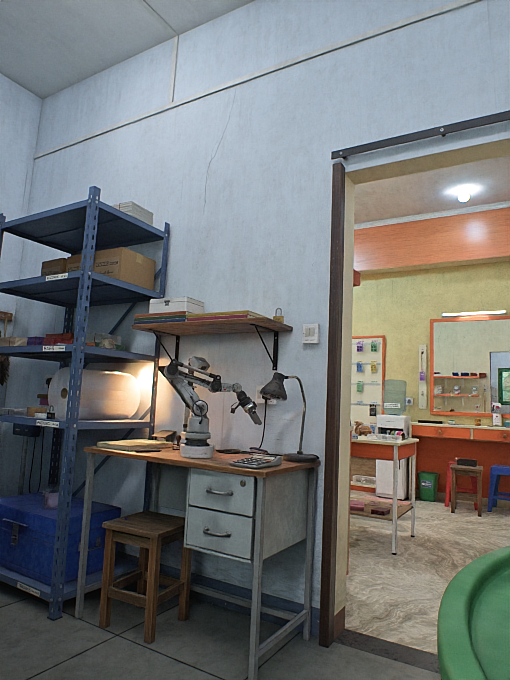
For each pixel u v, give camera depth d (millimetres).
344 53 2358
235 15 2783
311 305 2256
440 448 5394
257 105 2598
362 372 5993
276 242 2408
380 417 5405
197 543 1803
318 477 2118
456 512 4666
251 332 2392
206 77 2831
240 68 2701
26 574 2253
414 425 5306
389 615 2259
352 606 2348
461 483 5229
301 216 2354
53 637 1891
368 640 2003
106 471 2795
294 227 2365
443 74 2079
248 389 2370
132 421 2501
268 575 2173
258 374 2353
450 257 5444
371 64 2271
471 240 5350
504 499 4690
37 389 3241
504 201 5162
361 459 5850
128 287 2488
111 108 3263
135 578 2187
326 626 1938
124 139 3141
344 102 2319
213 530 1775
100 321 3005
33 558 2242
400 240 5778
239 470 1733
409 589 2602
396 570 2907
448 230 5498
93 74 3424
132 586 2467
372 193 5154
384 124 2193
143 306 2827
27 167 3621
